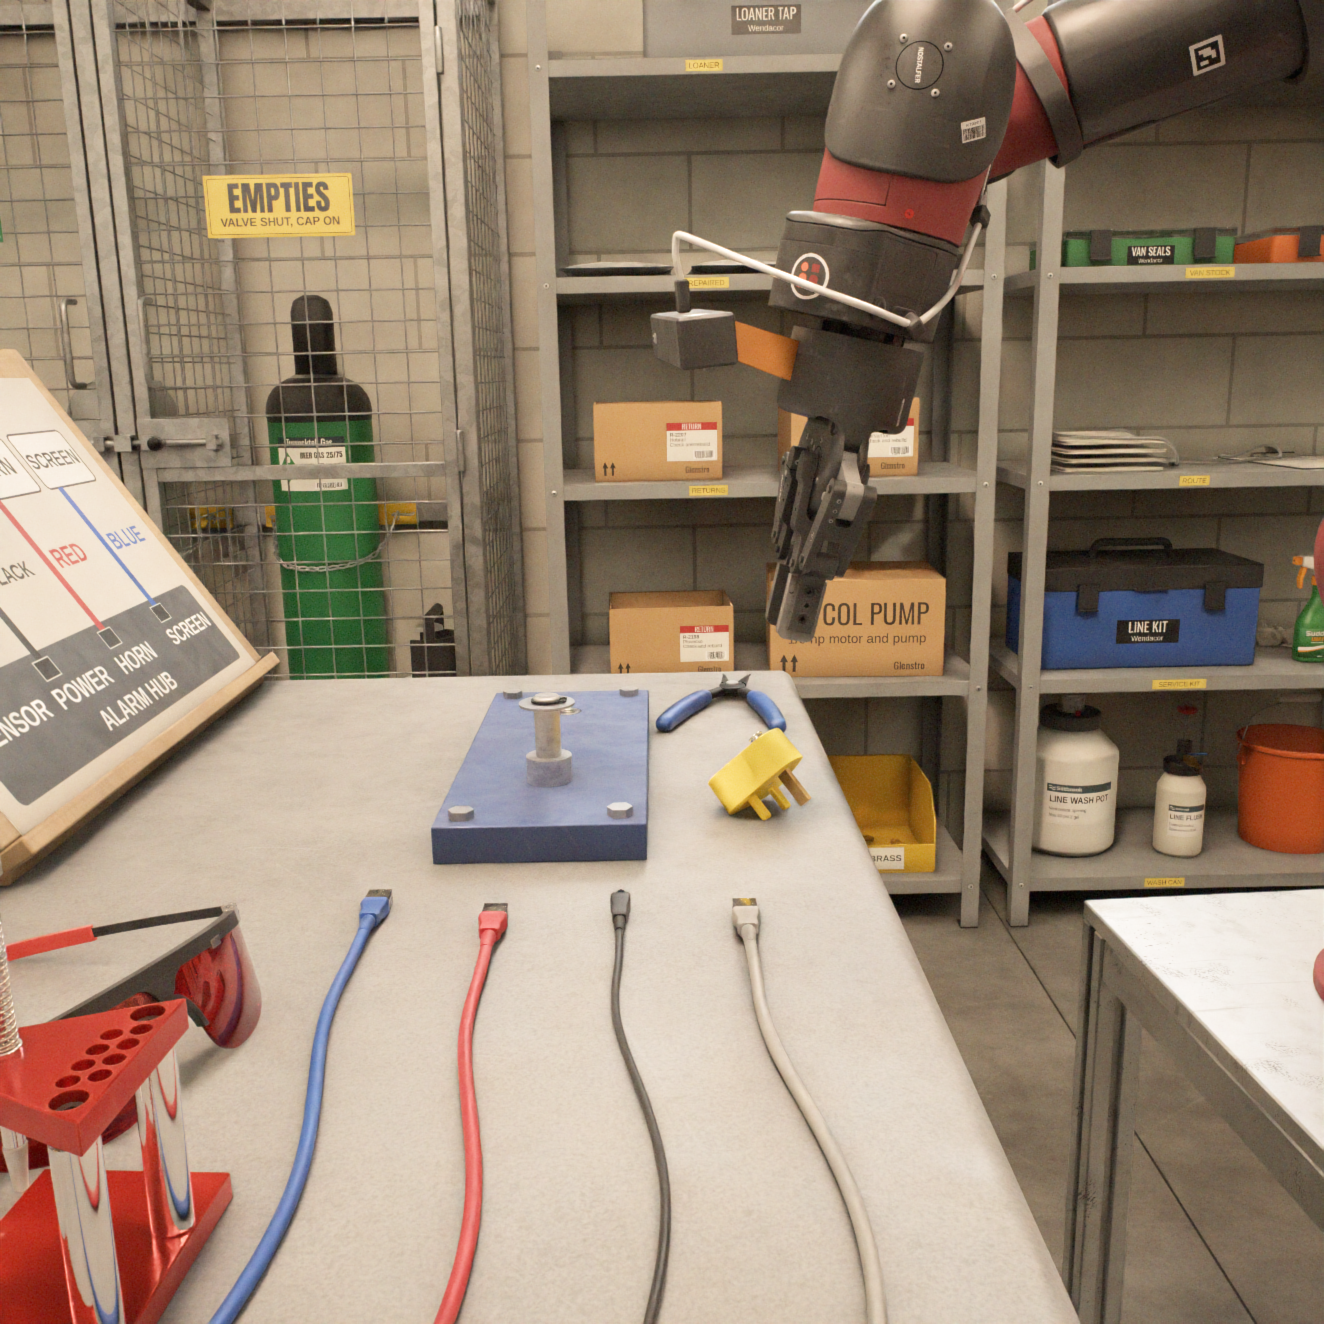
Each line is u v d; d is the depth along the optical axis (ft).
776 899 2.129
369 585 8.941
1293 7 2.333
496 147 8.849
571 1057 1.651
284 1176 1.418
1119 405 9.379
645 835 2.298
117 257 7.051
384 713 3.348
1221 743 9.969
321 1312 1.211
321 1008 1.793
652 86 7.824
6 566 2.785
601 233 9.093
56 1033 1.201
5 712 2.466
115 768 2.616
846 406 2.234
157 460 7.279
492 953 1.952
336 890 2.203
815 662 8.525
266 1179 1.413
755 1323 1.185
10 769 2.374
